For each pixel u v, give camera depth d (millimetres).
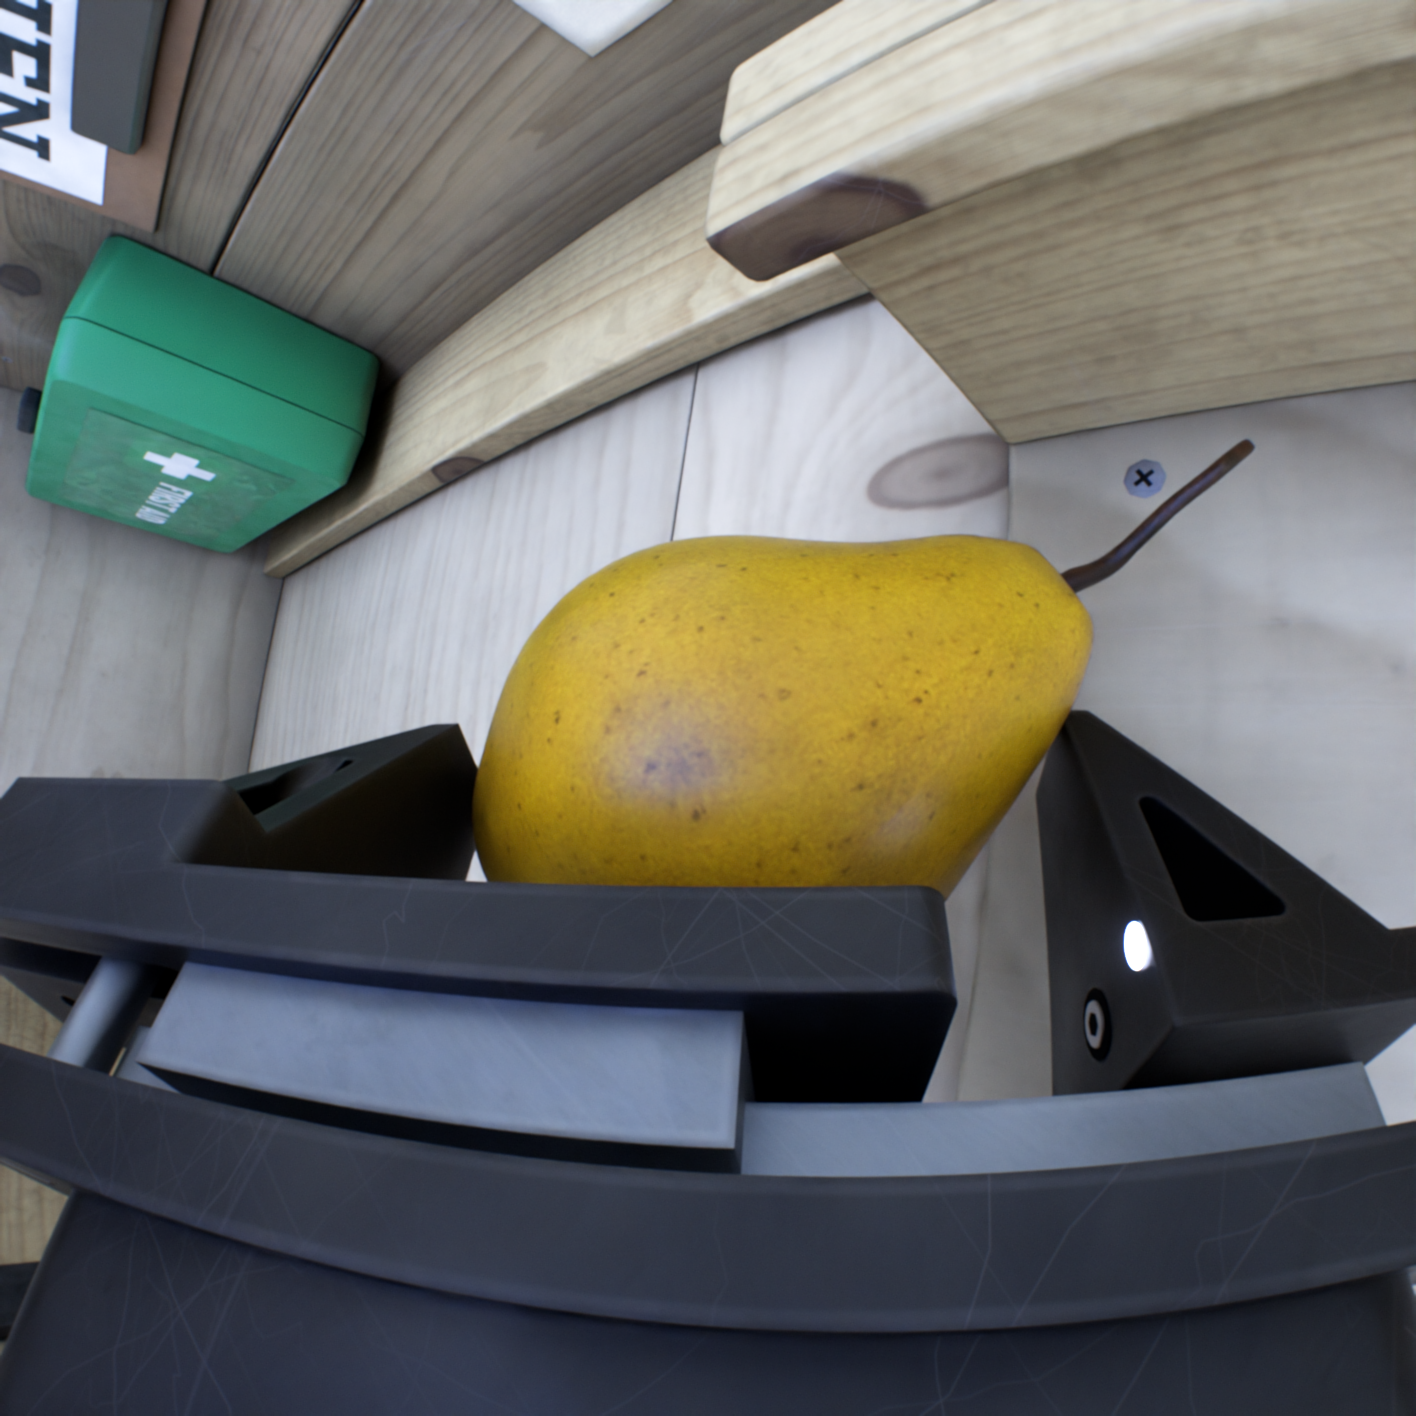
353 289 334
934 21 62
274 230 287
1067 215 85
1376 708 97
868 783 73
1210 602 119
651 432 263
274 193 263
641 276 249
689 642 74
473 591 335
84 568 480
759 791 71
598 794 74
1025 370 122
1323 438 107
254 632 585
